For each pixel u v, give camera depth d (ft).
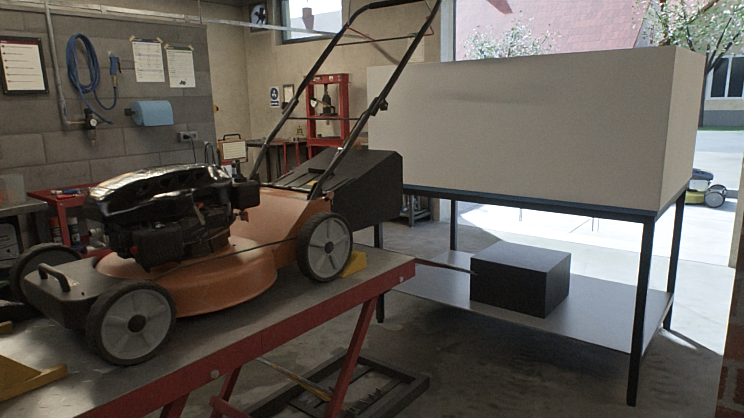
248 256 4.940
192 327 4.493
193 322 4.593
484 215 18.675
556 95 7.019
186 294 4.363
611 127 6.650
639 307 6.899
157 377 3.696
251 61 22.879
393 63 17.977
